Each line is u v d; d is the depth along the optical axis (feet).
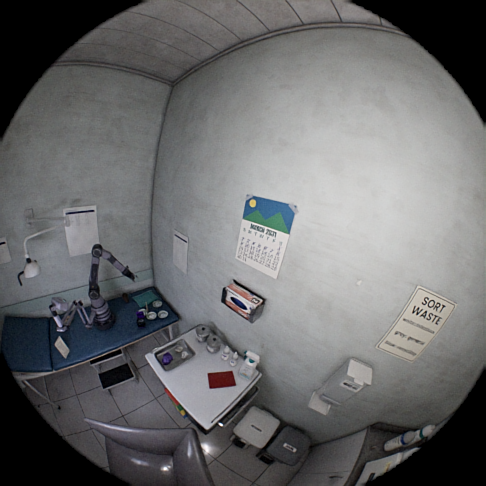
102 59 1.078
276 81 1.575
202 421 1.519
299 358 2.144
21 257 1.500
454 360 0.582
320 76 1.219
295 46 1.182
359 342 1.551
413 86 0.571
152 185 4.285
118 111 2.489
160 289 5.192
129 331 3.334
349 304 1.615
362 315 1.522
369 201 1.339
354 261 1.535
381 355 1.355
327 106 1.326
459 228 0.713
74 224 2.753
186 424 2.713
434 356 0.844
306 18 0.676
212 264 3.014
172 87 3.168
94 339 2.619
